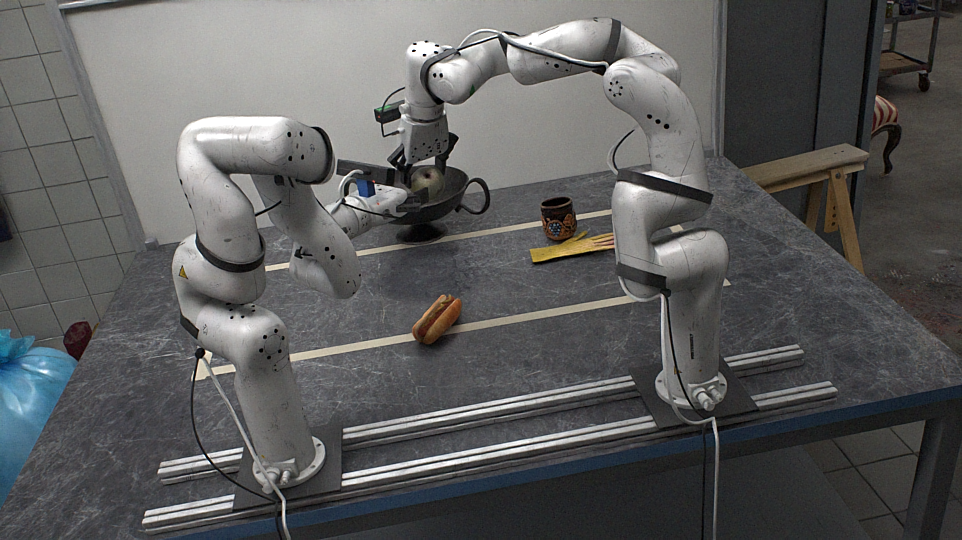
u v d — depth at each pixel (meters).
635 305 1.769
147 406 1.644
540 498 2.158
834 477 2.418
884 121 4.012
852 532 1.941
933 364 1.477
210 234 1.142
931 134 4.616
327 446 1.415
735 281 1.809
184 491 1.407
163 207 2.294
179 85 2.142
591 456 1.370
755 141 3.082
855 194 3.330
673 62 1.309
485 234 2.162
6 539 1.351
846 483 2.391
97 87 2.112
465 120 2.308
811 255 1.871
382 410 1.545
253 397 1.258
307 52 2.152
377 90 2.229
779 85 2.989
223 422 1.569
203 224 1.138
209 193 1.122
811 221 3.005
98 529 1.348
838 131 3.163
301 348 1.771
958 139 4.511
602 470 1.402
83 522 1.367
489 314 1.806
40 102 2.686
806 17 2.881
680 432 1.390
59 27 2.008
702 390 1.371
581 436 1.371
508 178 2.413
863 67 3.051
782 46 2.918
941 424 1.483
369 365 1.683
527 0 2.174
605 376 1.559
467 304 1.854
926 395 1.421
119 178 2.206
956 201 3.867
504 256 2.040
